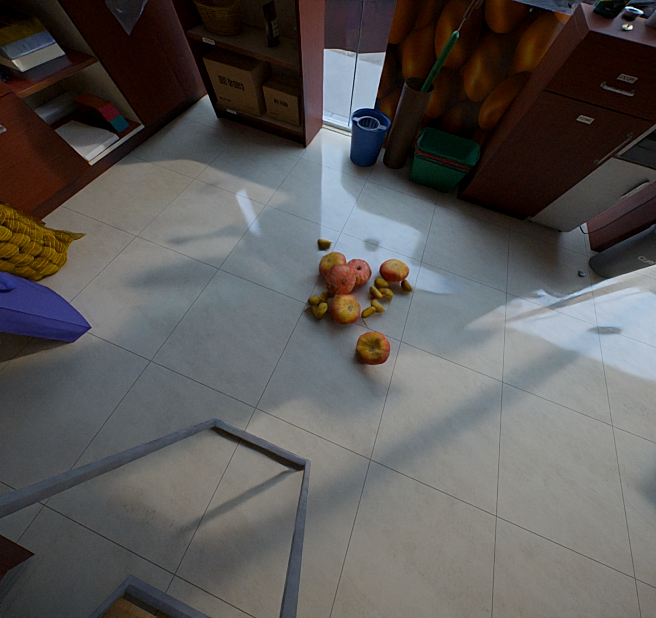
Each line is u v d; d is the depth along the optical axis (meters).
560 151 1.120
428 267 1.323
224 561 0.748
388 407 0.988
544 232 1.528
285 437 0.909
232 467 0.854
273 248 1.287
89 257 1.167
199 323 1.072
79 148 1.301
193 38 1.333
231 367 1.002
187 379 0.967
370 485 0.867
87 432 0.862
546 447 0.974
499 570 0.796
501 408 1.026
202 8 1.236
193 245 1.251
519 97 1.178
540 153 1.157
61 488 0.356
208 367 0.994
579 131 1.033
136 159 1.492
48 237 1.093
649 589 0.809
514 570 0.800
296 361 1.037
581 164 1.134
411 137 1.462
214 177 1.483
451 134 1.472
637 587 0.808
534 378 1.098
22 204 1.113
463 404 1.020
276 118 1.645
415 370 1.065
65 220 1.248
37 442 0.836
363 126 1.490
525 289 1.316
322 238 1.347
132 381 0.946
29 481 0.790
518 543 0.832
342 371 1.035
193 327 1.062
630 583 0.811
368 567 0.771
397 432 0.950
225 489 0.826
